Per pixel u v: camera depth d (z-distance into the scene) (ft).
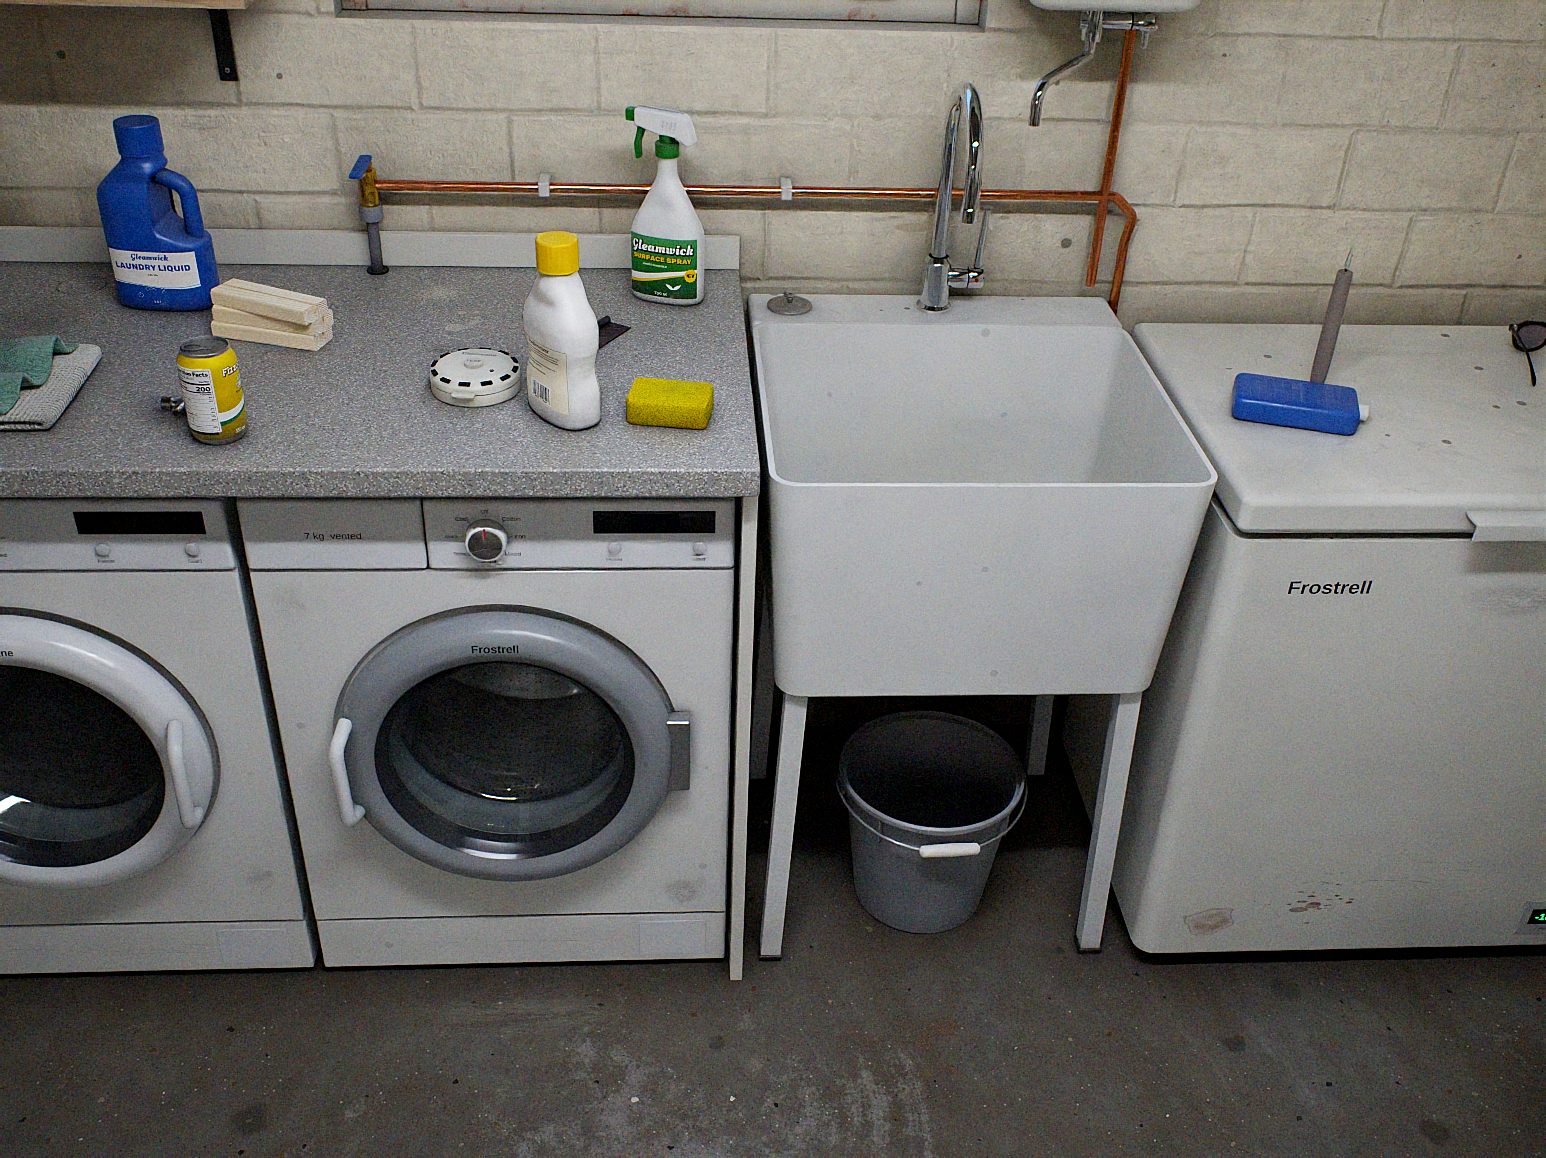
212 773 6.513
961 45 6.906
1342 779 6.878
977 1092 6.883
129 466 5.536
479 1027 7.091
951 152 6.954
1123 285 7.618
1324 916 7.379
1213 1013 7.325
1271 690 6.558
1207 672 6.514
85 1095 6.694
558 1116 6.692
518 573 6.101
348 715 6.281
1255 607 6.301
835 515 5.961
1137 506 6.024
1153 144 7.222
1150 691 7.191
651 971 7.419
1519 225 7.572
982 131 6.373
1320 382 6.804
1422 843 7.140
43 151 6.911
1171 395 6.873
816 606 6.232
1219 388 6.826
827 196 7.122
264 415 5.914
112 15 6.605
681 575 6.157
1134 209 7.397
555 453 5.739
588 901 7.152
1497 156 7.364
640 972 7.411
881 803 8.059
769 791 8.576
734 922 7.167
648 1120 6.691
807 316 7.264
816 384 7.355
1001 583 6.218
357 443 5.749
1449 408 6.738
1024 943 7.666
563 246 5.560
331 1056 6.920
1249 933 7.413
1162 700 7.016
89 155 6.934
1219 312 7.735
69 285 6.925
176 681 6.324
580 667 6.191
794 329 7.204
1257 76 7.071
